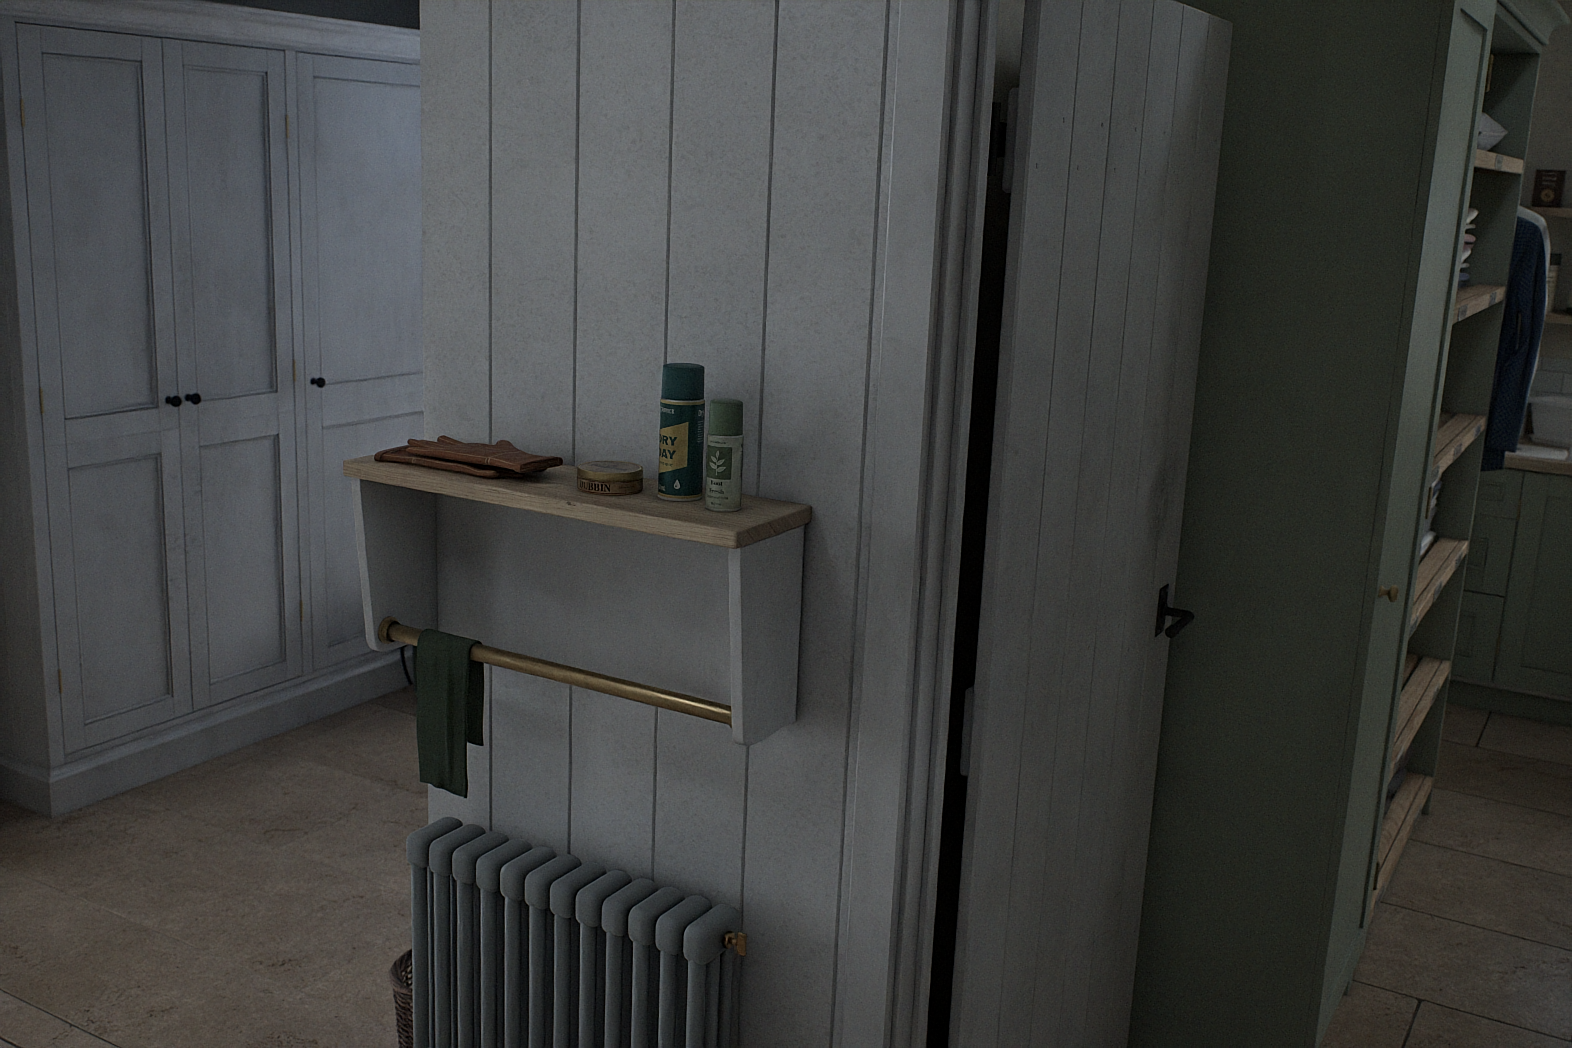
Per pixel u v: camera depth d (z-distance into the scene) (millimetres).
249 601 4559
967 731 2139
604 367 2160
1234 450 2841
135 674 4247
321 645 4825
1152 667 2805
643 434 2147
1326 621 2811
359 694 4977
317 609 4787
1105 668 2551
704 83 1999
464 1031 2343
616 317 2135
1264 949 2980
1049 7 1918
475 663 2232
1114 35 2135
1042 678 2281
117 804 4156
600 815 2310
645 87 2046
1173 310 2580
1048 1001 2557
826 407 1992
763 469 2057
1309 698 2851
